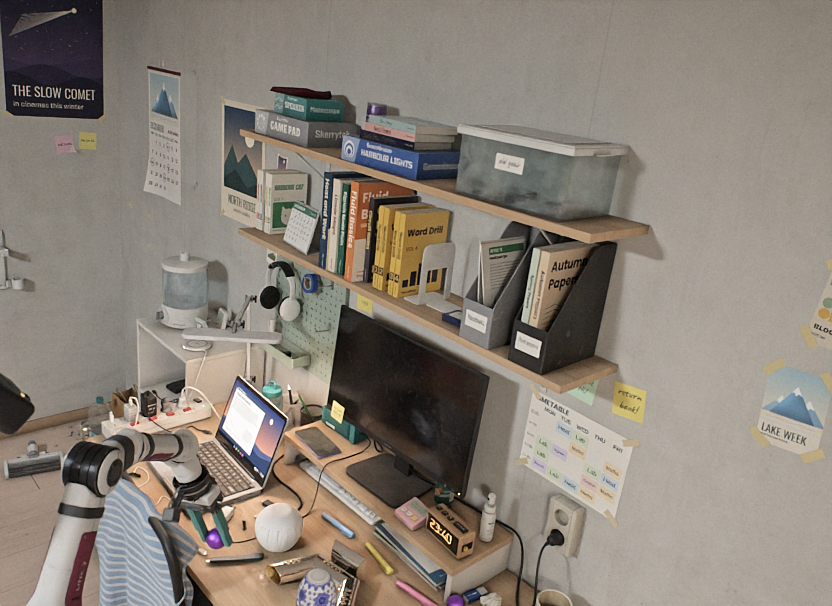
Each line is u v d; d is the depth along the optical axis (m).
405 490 1.852
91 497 0.997
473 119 1.668
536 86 1.523
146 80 2.962
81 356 3.478
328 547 1.786
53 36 2.960
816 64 1.124
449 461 1.700
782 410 1.240
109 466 1.010
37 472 3.103
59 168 3.140
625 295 1.437
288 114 1.942
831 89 1.114
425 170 1.582
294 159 2.244
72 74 3.054
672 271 1.355
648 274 1.393
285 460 2.107
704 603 1.408
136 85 3.044
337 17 1.982
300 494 1.981
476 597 1.664
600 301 1.444
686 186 1.311
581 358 1.464
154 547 1.553
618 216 1.423
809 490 1.227
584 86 1.438
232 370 2.474
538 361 1.369
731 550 1.350
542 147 1.297
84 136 3.169
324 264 1.865
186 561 1.561
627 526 1.517
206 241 2.778
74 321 3.401
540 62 1.507
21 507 2.887
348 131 1.942
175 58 2.740
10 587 2.483
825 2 1.103
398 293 1.710
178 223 2.939
